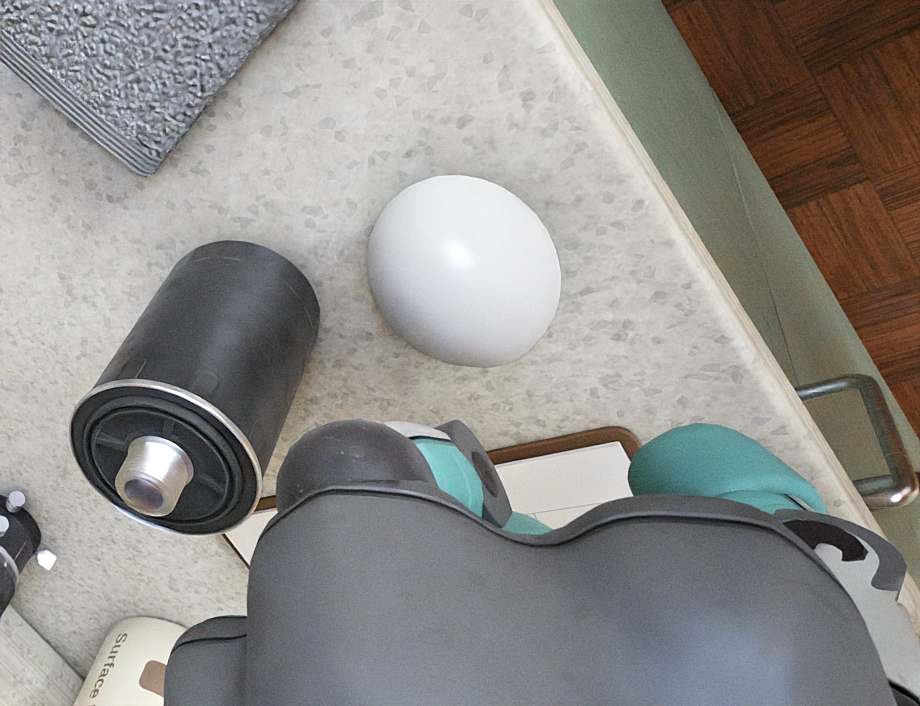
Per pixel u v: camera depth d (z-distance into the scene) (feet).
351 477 0.409
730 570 0.320
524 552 0.367
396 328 1.042
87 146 1.290
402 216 0.982
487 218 0.935
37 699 2.196
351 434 0.424
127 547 1.863
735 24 3.161
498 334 0.959
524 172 1.028
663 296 1.041
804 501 0.535
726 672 0.305
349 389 1.338
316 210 1.182
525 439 1.248
